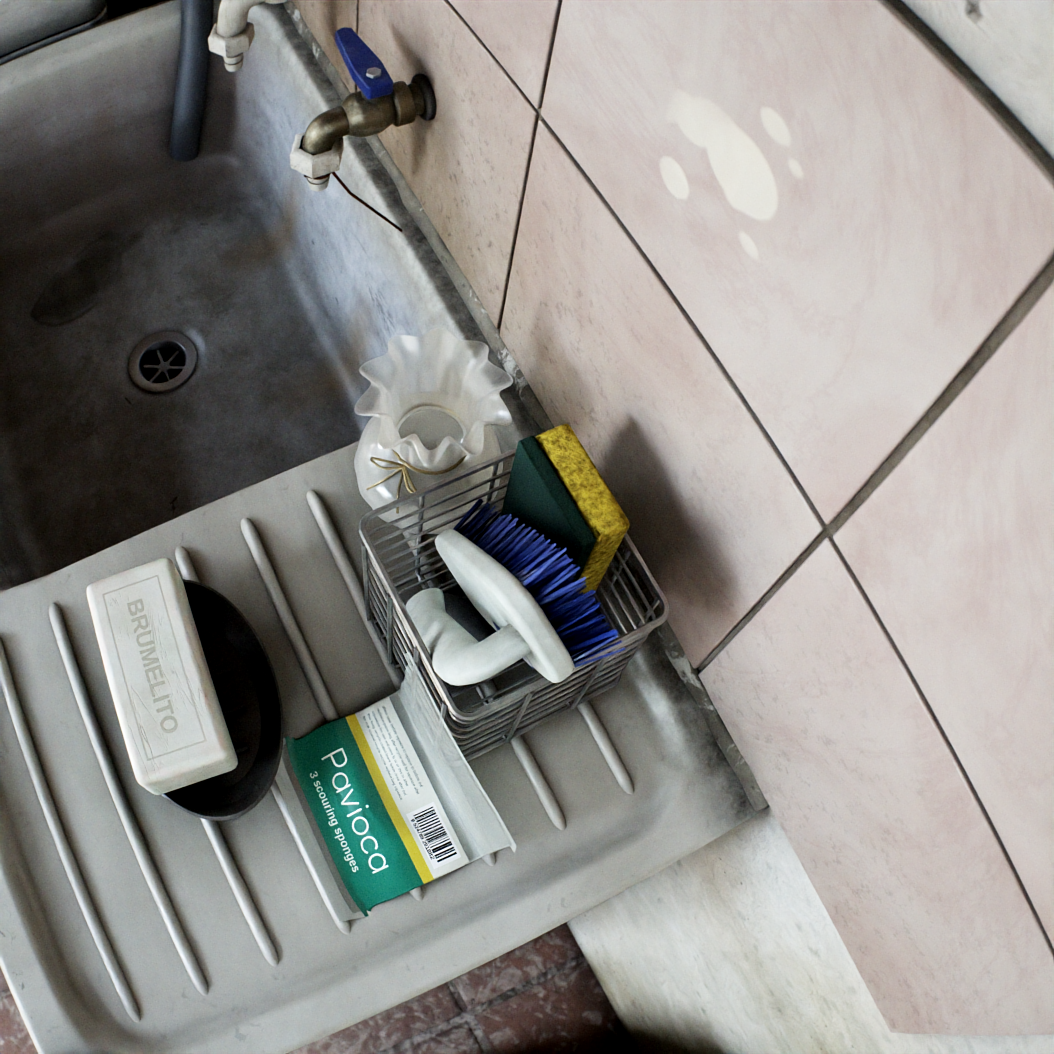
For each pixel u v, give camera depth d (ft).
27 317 2.838
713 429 1.524
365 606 1.905
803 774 1.683
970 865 1.282
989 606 1.076
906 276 0.995
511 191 1.836
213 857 1.774
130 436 2.721
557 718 1.970
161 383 2.812
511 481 1.775
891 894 1.529
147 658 1.694
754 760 1.852
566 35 1.400
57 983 1.599
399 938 1.759
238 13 2.099
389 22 2.021
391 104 1.952
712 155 1.216
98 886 1.715
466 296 2.264
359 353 2.780
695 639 1.892
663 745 1.968
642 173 1.394
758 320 1.293
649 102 1.292
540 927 1.767
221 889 1.751
